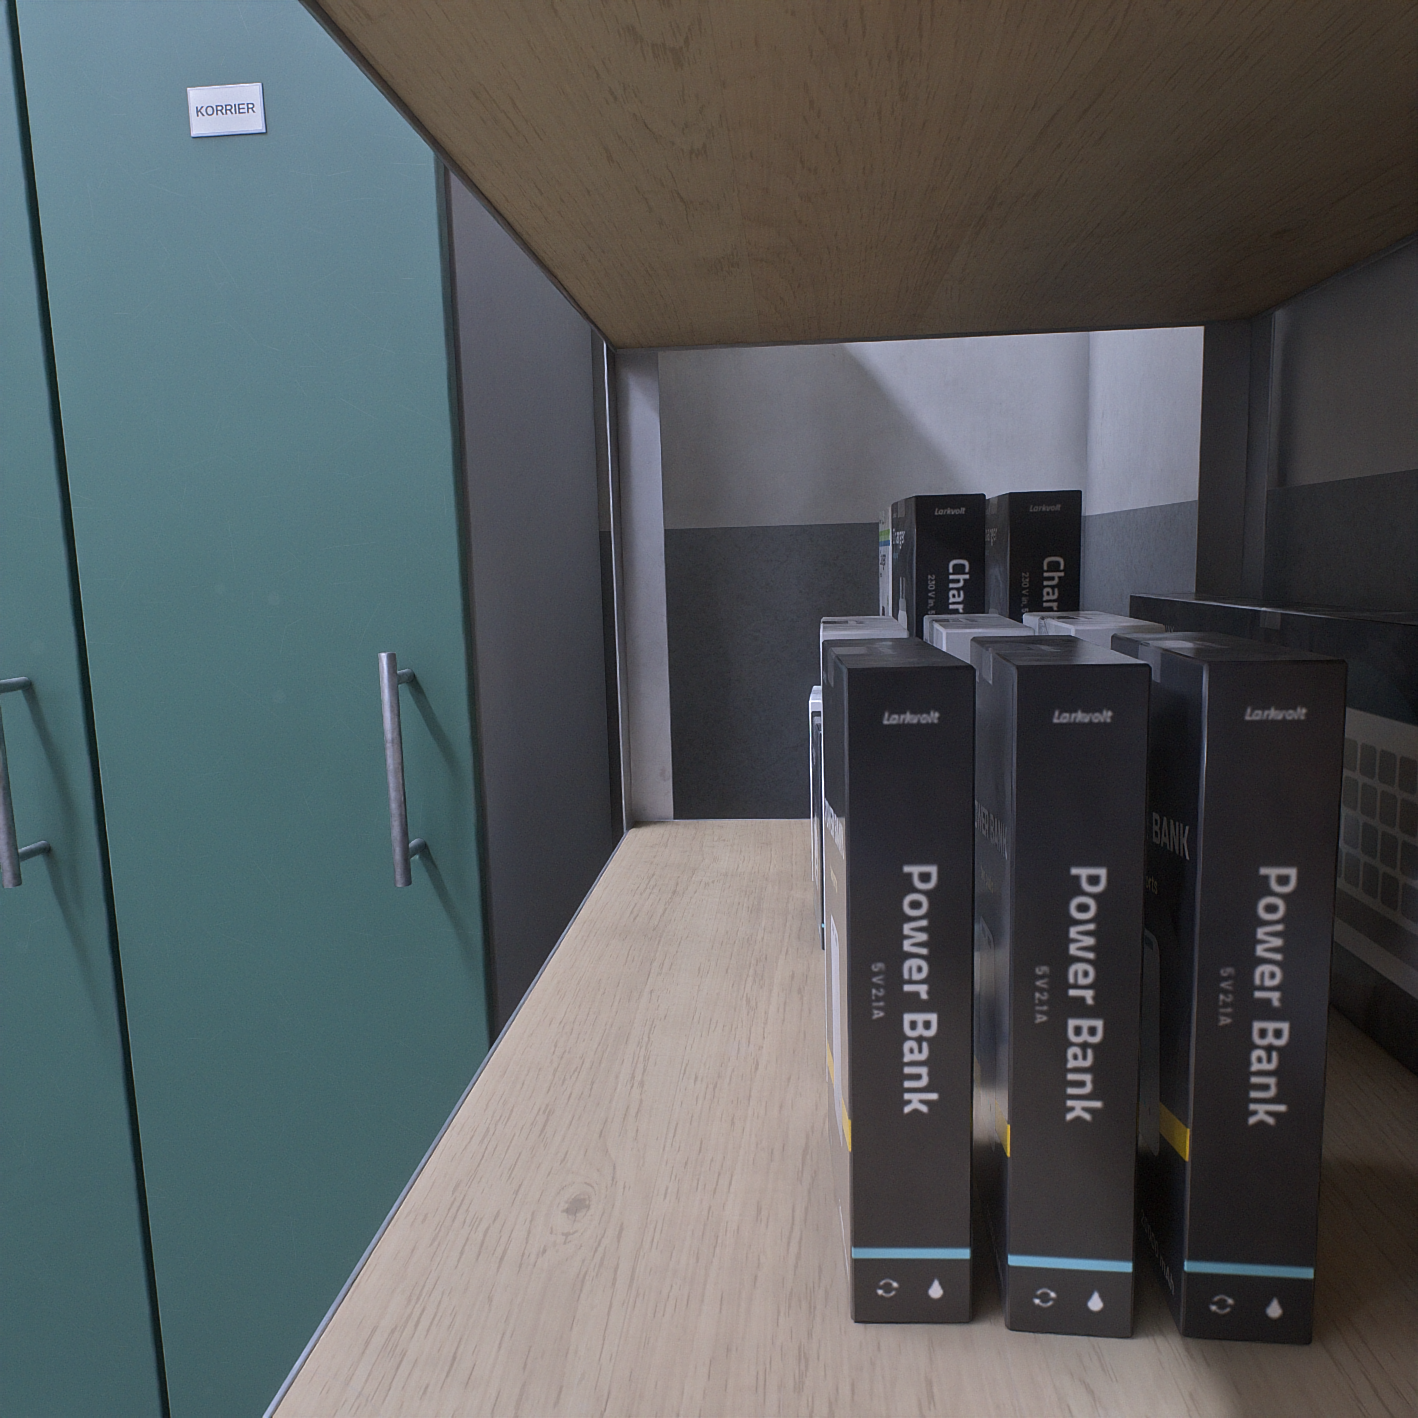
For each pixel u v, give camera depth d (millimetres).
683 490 1325
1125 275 632
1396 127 417
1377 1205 334
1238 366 774
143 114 761
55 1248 898
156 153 764
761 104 378
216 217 767
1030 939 269
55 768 837
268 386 781
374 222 758
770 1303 298
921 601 536
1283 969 263
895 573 594
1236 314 749
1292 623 509
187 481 796
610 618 1355
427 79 351
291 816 826
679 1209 343
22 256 783
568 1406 264
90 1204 889
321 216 761
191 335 780
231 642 811
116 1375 911
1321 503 710
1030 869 266
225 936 845
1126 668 257
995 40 336
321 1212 872
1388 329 627
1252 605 568
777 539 1323
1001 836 283
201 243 771
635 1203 347
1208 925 264
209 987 852
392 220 757
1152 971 303
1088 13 321
